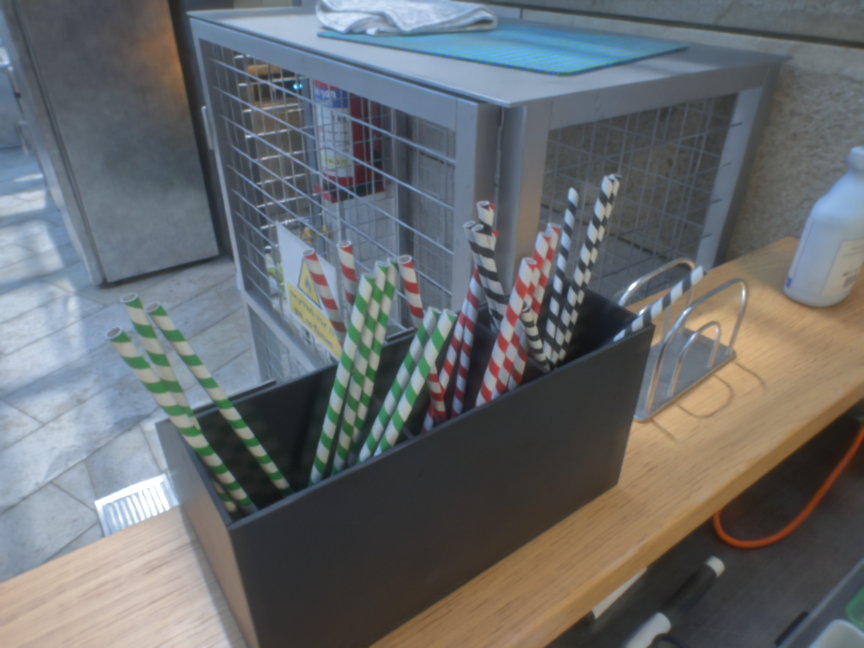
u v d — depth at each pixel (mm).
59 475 1889
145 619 331
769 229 811
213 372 2344
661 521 389
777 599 562
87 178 2626
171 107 2696
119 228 2792
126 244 2841
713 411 481
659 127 898
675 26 837
